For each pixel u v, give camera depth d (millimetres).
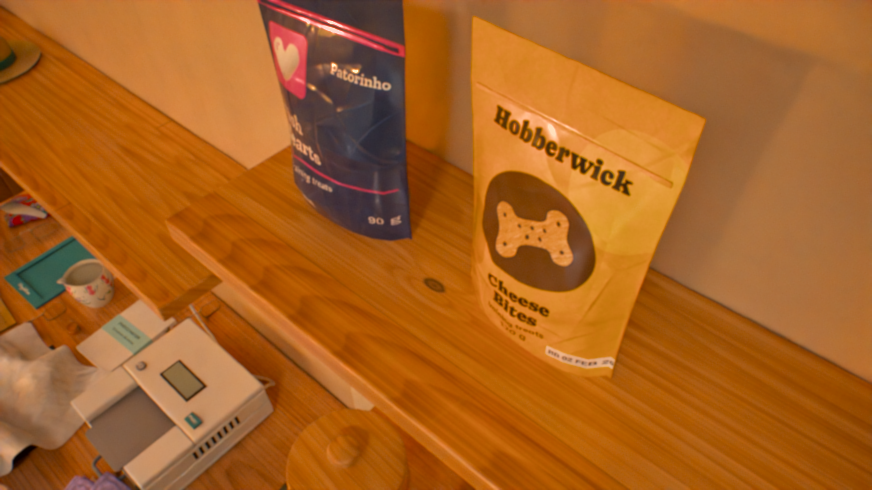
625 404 354
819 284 350
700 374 367
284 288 419
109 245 706
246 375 1017
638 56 347
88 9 865
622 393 359
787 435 339
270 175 502
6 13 1121
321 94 389
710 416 348
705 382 363
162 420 979
